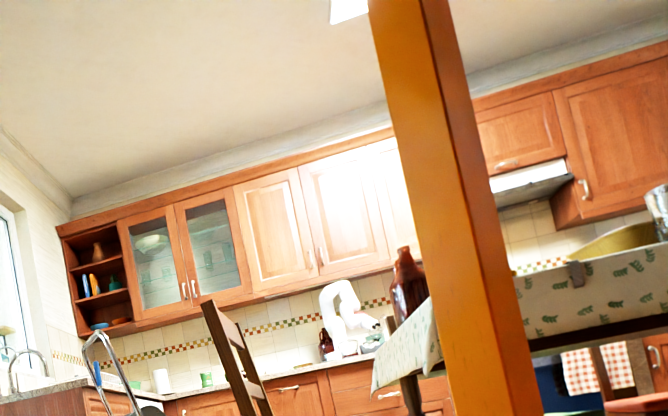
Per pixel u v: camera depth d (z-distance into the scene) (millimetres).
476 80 3594
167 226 3834
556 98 3224
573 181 3199
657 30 3356
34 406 2304
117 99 3202
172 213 3822
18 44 2667
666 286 930
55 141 3501
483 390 389
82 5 2507
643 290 937
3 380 2855
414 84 404
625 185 3130
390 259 3458
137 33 2731
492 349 381
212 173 4084
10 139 3361
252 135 3841
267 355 3948
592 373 2860
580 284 958
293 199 3608
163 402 3555
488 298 380
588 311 954
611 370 2838
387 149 3463
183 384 4105
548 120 3233
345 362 3239
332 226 3542
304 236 3585
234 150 3970
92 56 2831
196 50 2921
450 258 397
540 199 3468
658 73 3101
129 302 4217
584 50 3449
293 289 3600
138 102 3263
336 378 3279
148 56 2902
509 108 3288
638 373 2865
